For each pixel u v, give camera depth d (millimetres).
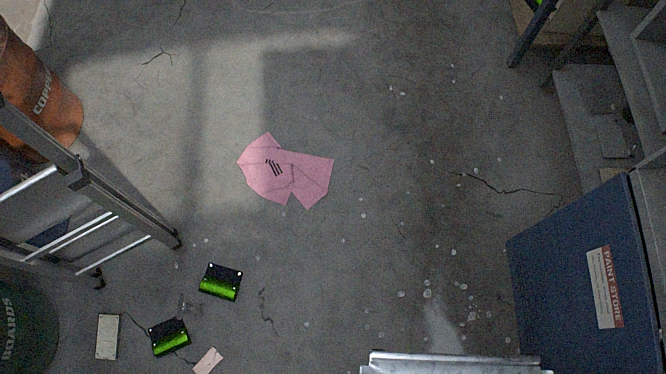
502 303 1633
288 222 1744
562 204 1760
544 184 1789
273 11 2085
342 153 1838
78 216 1754
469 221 1740
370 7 2090
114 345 1572
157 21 2078
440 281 1664
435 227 1733
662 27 1275
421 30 2044
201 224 1742
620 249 939
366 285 1662
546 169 1811
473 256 1694
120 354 1576
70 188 983
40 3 2149
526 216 1745
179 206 1767
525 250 1465
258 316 1626
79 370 1552
